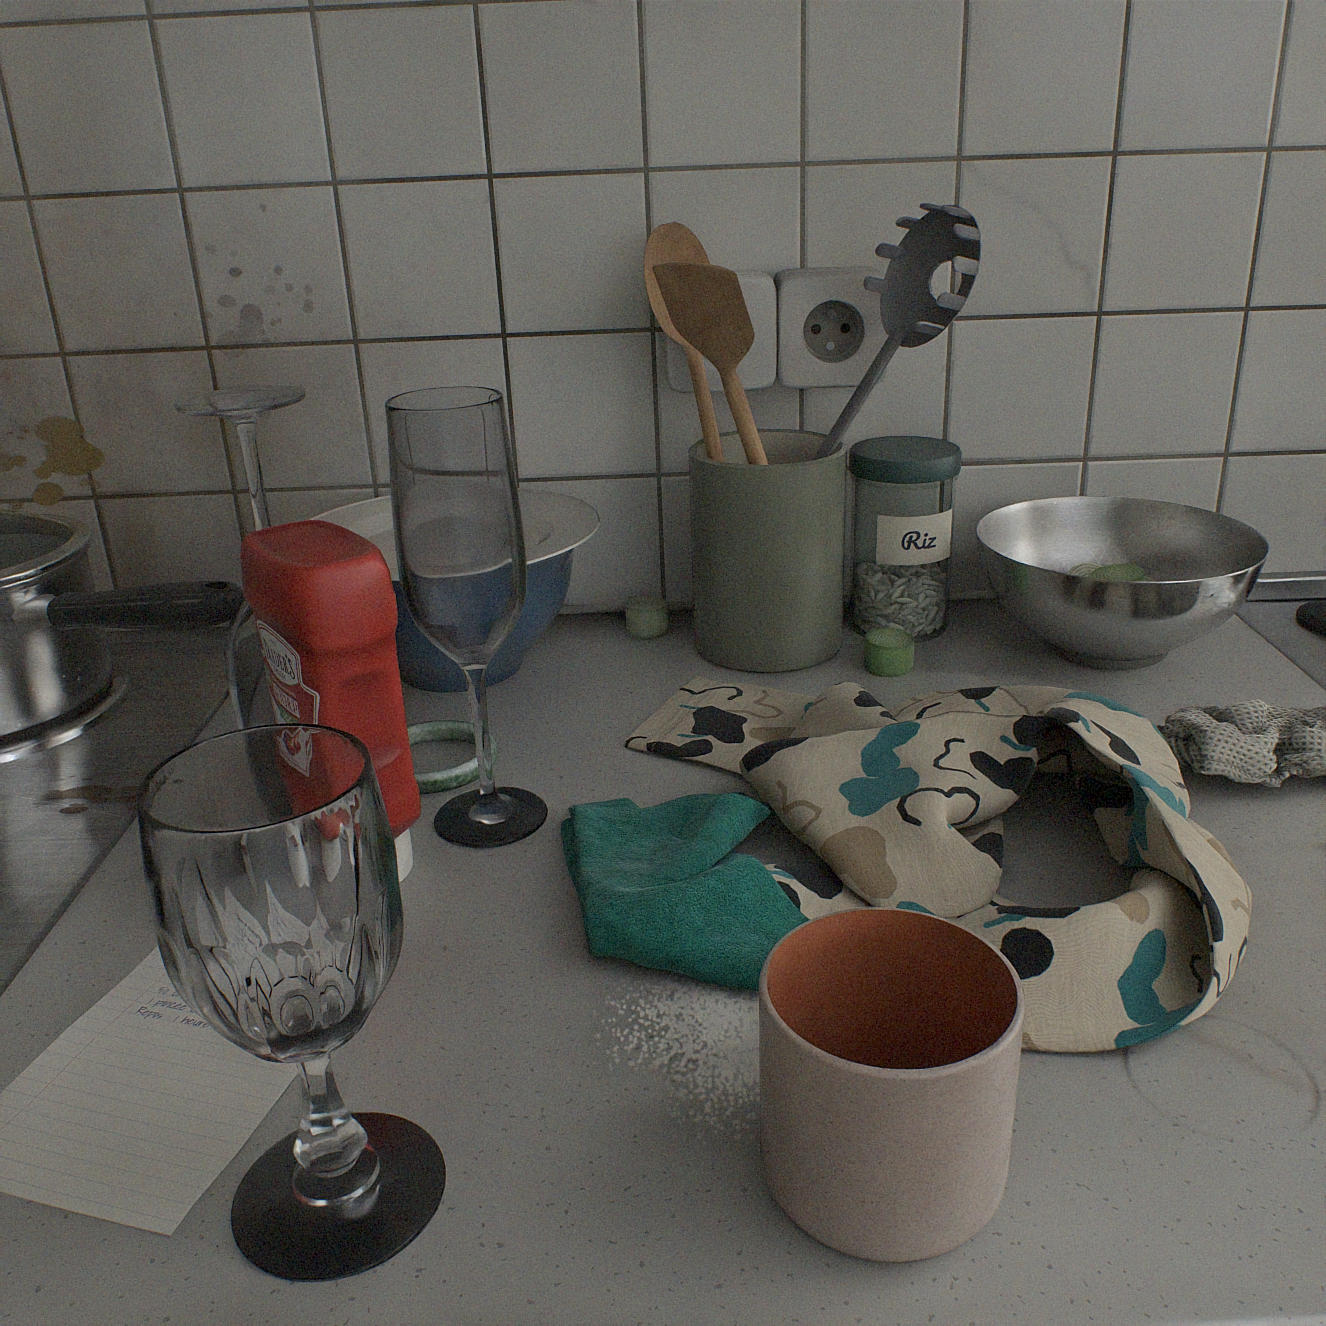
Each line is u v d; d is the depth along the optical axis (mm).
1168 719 662
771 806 589
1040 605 723
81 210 773
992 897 530
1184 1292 354
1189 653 778
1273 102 754
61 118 751
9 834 614
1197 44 740
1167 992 463
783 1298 358
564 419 831
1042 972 456
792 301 762
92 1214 394
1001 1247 371
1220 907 468
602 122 756
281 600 490
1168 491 855
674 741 682
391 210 775
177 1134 426
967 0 730
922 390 825
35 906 554
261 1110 434
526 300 799
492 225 780
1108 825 573
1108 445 841
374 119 754
